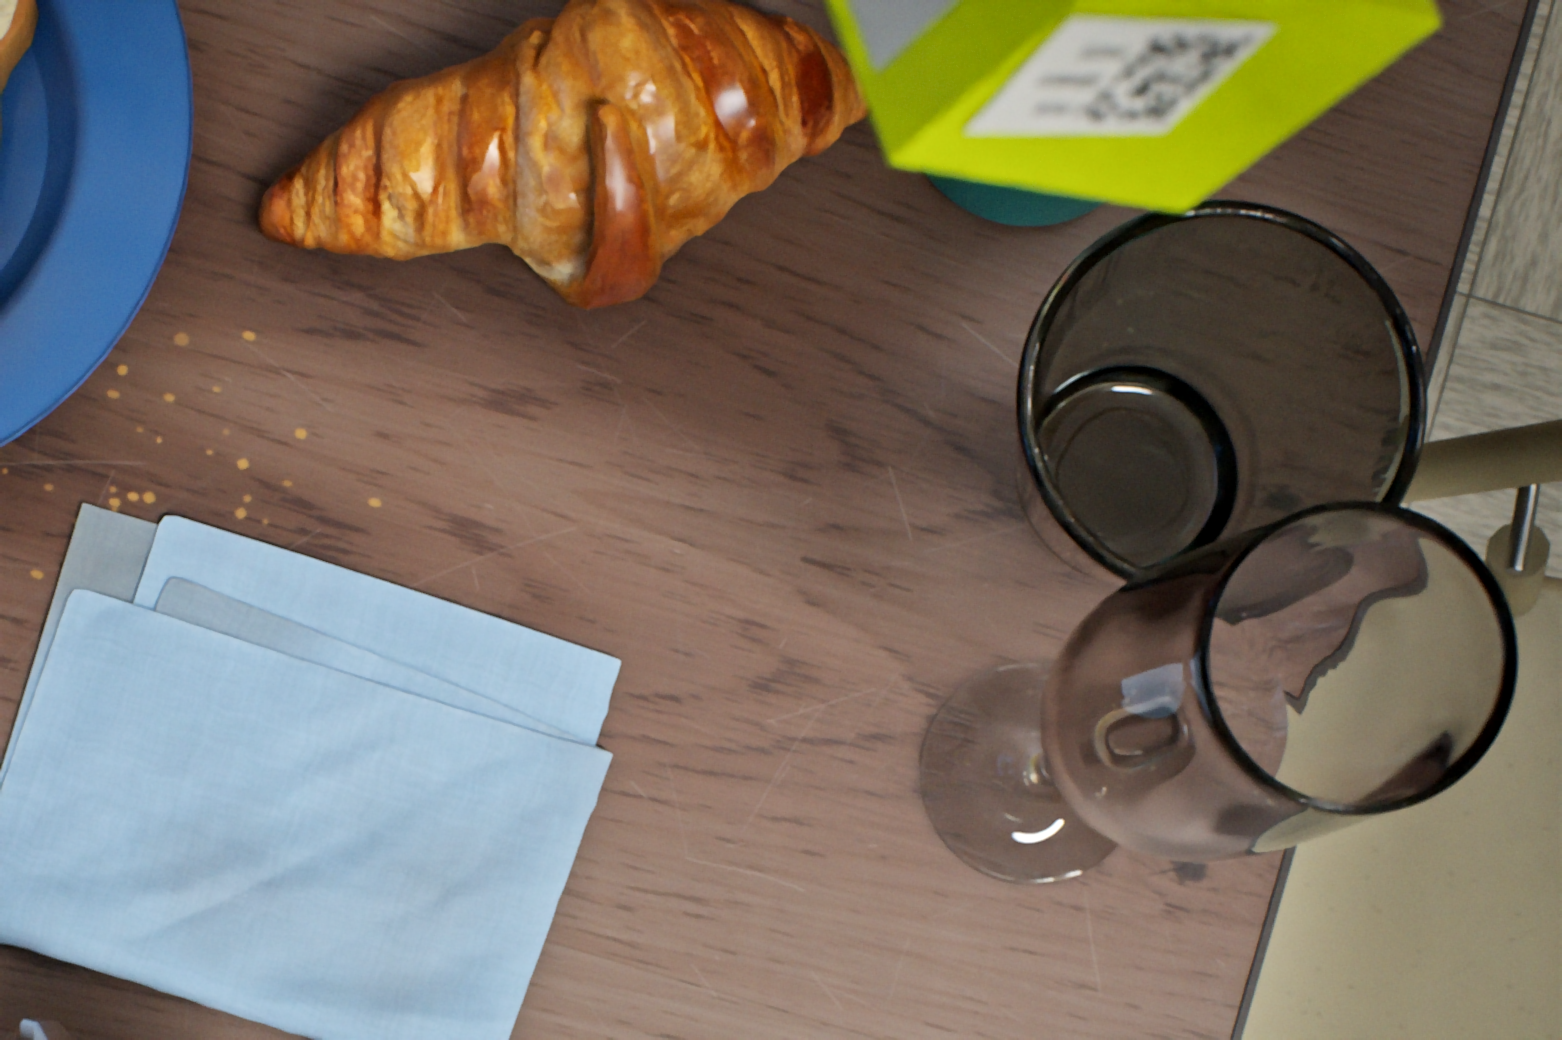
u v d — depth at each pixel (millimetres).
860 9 142
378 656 580
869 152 588
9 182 583
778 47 551
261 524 585
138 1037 580
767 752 583
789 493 585
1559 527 1329
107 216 572
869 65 142
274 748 578
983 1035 580
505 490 585
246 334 586
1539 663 883
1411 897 880
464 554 585
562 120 536
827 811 582
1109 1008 580
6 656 584
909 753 583
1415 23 145
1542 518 1329
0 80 572
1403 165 588
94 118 574
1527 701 883
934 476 585
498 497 585
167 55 571
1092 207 582
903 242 587
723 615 584
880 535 585
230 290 587
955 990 581
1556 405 1331
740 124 549
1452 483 810
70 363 568
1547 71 1338
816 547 585
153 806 578
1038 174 149
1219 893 581
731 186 558
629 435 586
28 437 586
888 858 582
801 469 585
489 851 577
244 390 586
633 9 540
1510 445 784
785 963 581
